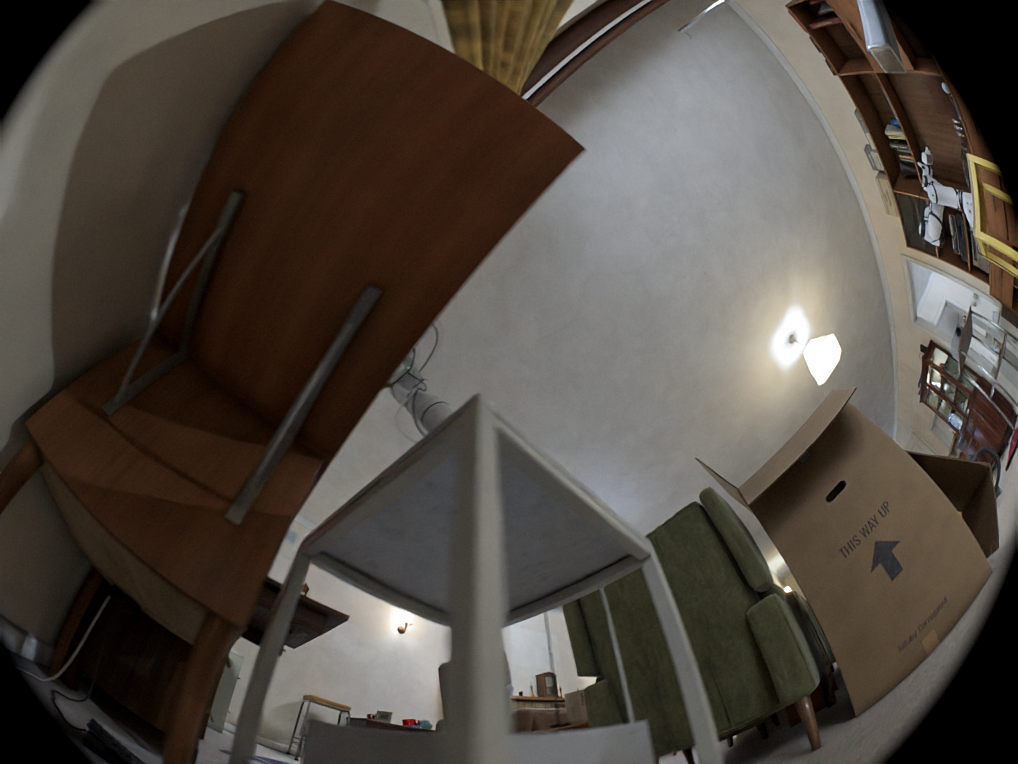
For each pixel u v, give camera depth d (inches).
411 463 14.91
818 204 67.88
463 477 10.63
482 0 12.06
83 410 9.41
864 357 94.38
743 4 33.12
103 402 10.88
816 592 20.57
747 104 56.51
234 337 17.80
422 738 6.38
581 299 86.62
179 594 9.46
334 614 34.31
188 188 13.21
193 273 15.65
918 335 66.04
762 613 23.57
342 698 76.44
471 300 86.55
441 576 20.81
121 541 8.02
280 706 59.97
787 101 52.34
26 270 3.72
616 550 19.93
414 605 22.14
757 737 23.08
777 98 52.81
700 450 112.09
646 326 90.04
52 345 7.31
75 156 3.70
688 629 30.04
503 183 14.64
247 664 64.98
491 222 15.54
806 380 99.27
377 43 10.63
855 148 46.85
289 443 20.46
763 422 107.62
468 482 10.20
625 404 101.73
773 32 35.47
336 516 17.81
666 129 64.33
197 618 10.99
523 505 17.44
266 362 18.67
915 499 14.09
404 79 11.86
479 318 88.81
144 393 13.76
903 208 38.14
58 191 3.81
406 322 17.83
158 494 11.28
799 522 27.94
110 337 12.87
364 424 103.65
